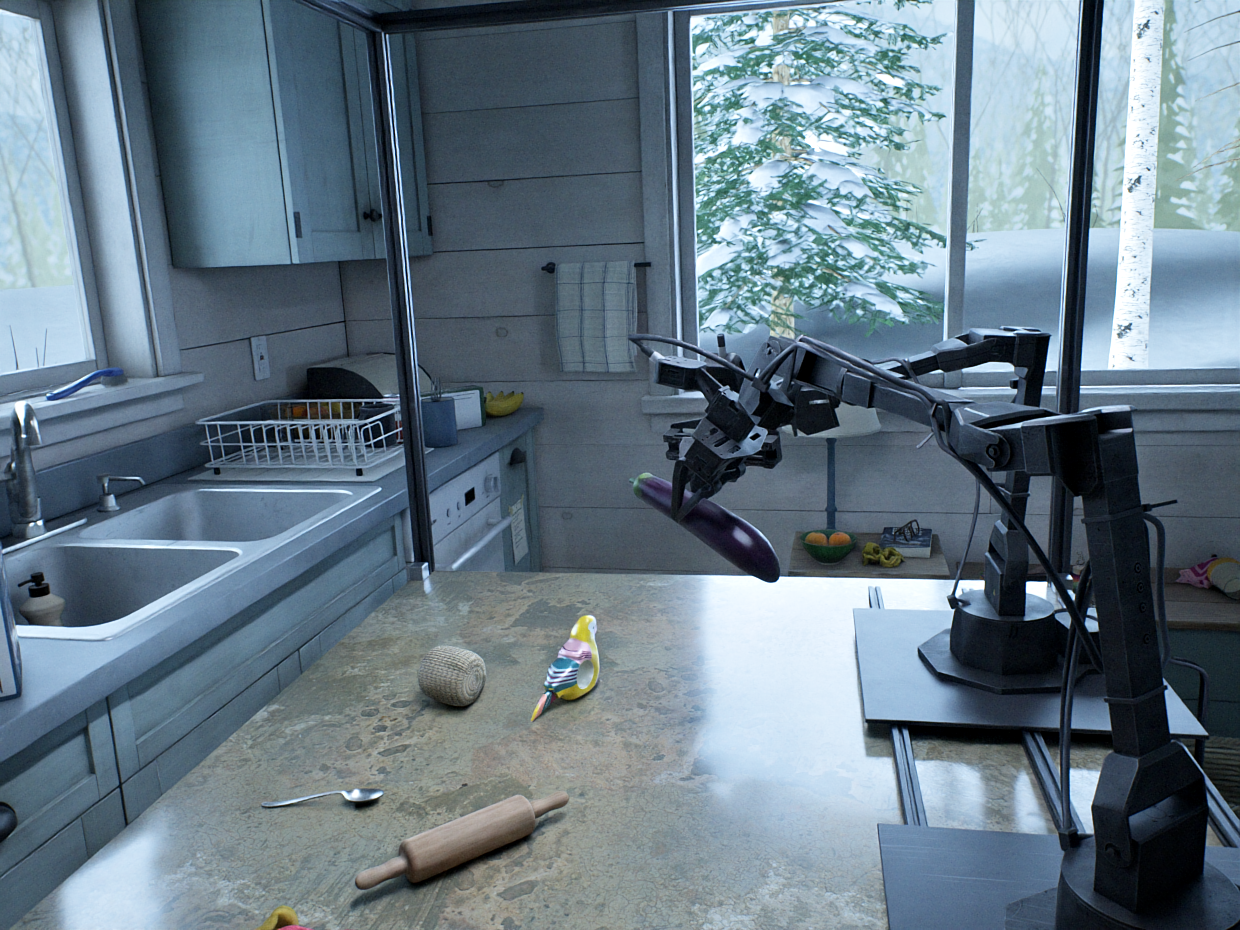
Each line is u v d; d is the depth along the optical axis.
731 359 1.239
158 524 2.111
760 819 1.088
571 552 3.206
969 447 0.810
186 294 2.435
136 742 1.388
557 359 3.075
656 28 2.789
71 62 2.193
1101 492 0.752
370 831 1.098
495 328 3.096
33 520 1.832
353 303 3.178
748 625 1.624
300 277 2.939
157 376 2.333
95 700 1.257
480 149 2.986
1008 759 1.188
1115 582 0.754
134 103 2.233
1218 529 2.781
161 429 2.347
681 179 2.975
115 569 1.805
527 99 2.924
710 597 1.756
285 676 1.744
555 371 3.085
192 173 2.322
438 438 2.542
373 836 1.089
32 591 1.716
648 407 2.996
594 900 0.967
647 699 1.380
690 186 2.974
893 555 2.657
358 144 2.593
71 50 2.187
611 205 2.939
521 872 1.015
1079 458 0.759
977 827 1.058
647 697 1.386
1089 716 1.227
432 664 1.366
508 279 3.054
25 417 1.620
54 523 1.921
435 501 2.335
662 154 2.859
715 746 1.246
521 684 1.444
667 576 1.874
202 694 1.529
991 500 2.894
